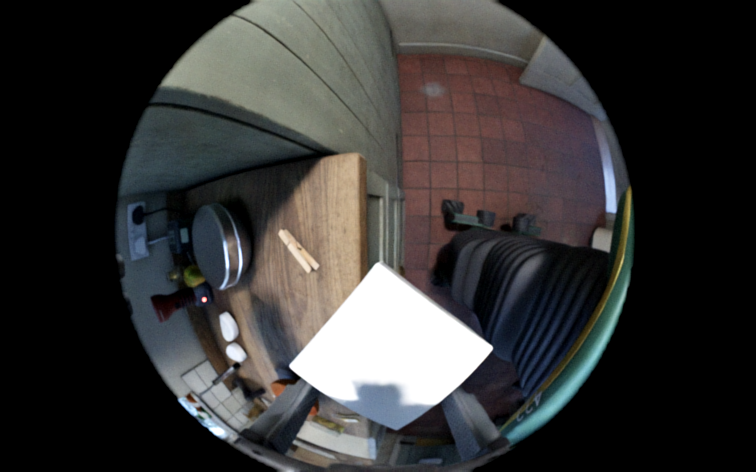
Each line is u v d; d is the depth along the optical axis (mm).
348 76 268
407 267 1155
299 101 161
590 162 682
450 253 701
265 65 102
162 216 294
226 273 229
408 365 100
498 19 329
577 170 752
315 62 169
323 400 323
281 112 140
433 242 1097
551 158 819
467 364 97
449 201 966
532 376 188
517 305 310
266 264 291
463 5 333
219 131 118
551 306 228
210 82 61
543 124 791
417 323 104
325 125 220
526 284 301
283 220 269
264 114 121
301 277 275
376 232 447
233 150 178
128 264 136
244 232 269
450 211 945
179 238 260
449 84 927
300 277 275
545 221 894
